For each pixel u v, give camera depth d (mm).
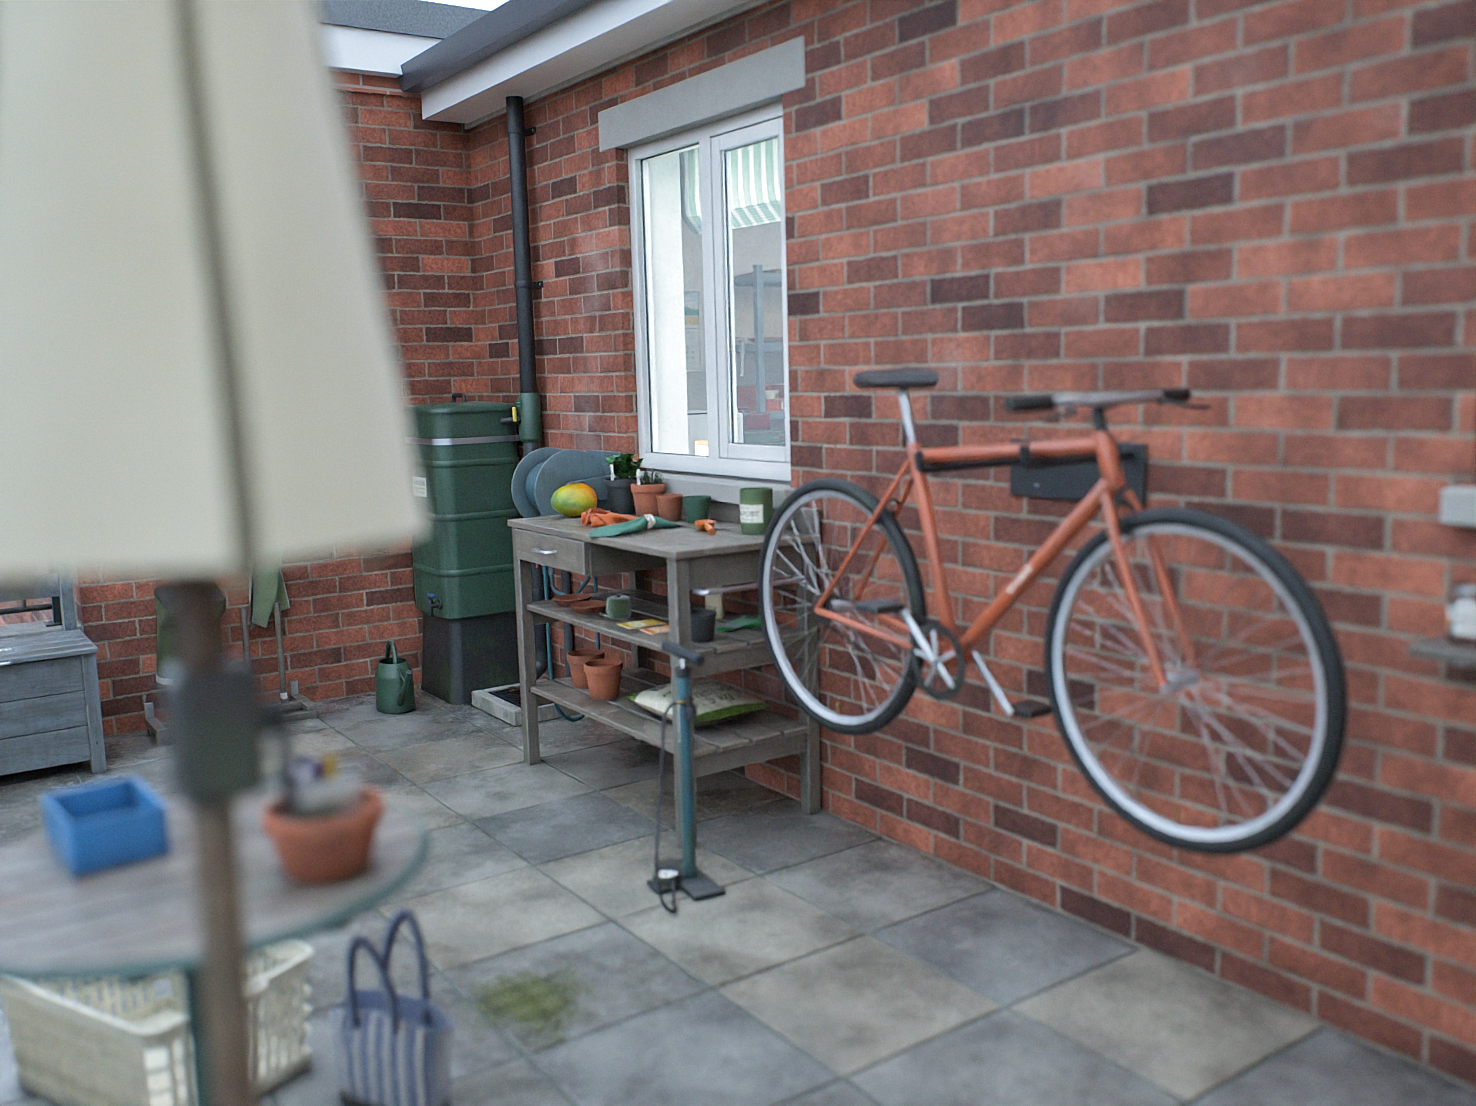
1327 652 2163
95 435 913
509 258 5345
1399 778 2406
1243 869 2706
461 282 5599
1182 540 2750
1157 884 2895
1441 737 2333
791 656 3784
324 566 5369
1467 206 2207
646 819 3872
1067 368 2963
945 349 3285
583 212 4784
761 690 4124
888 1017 2656
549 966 2927
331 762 1638
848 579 3702
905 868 3444
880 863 3483
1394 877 2433
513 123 5009
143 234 922
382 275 5395
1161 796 2862
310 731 4954
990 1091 2375
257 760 1127
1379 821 2447
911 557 3019
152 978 1419
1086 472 2932
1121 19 2748
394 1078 2310
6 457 910
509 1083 2445
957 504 3304
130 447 919
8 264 912
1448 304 2249
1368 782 2457
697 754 3613
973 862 3386
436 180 5491
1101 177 2832
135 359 920
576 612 4200
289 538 965
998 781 3280
